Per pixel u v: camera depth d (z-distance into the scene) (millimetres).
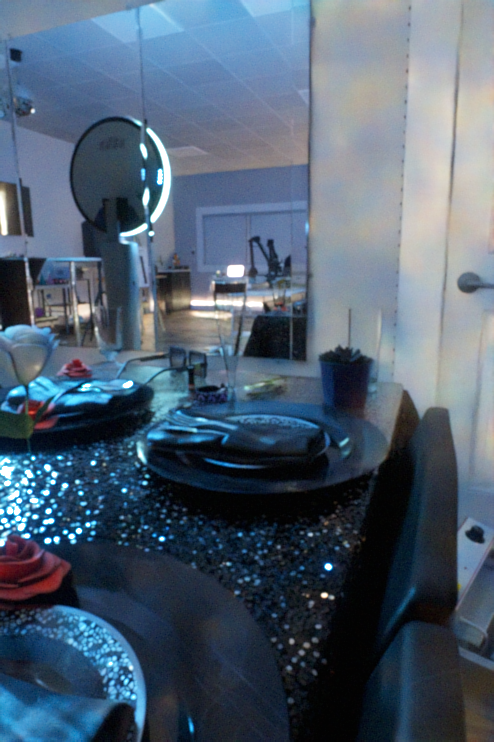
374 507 537
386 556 479
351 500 515
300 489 498
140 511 499
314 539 444
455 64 1352
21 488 554
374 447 613
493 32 1320
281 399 899
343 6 1437
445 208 1437
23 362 458
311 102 1526
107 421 728
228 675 279
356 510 494
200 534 457
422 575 328
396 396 908
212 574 397
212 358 1841
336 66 1478
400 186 1485
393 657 280
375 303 1584
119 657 290
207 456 577
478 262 1453
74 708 235
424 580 323
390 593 373
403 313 1542
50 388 852
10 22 1854
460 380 1541
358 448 619
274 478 540
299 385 999
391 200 1502
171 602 341
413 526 416
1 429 478
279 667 303
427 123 1407
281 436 583
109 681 277
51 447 678
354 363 849
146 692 282
